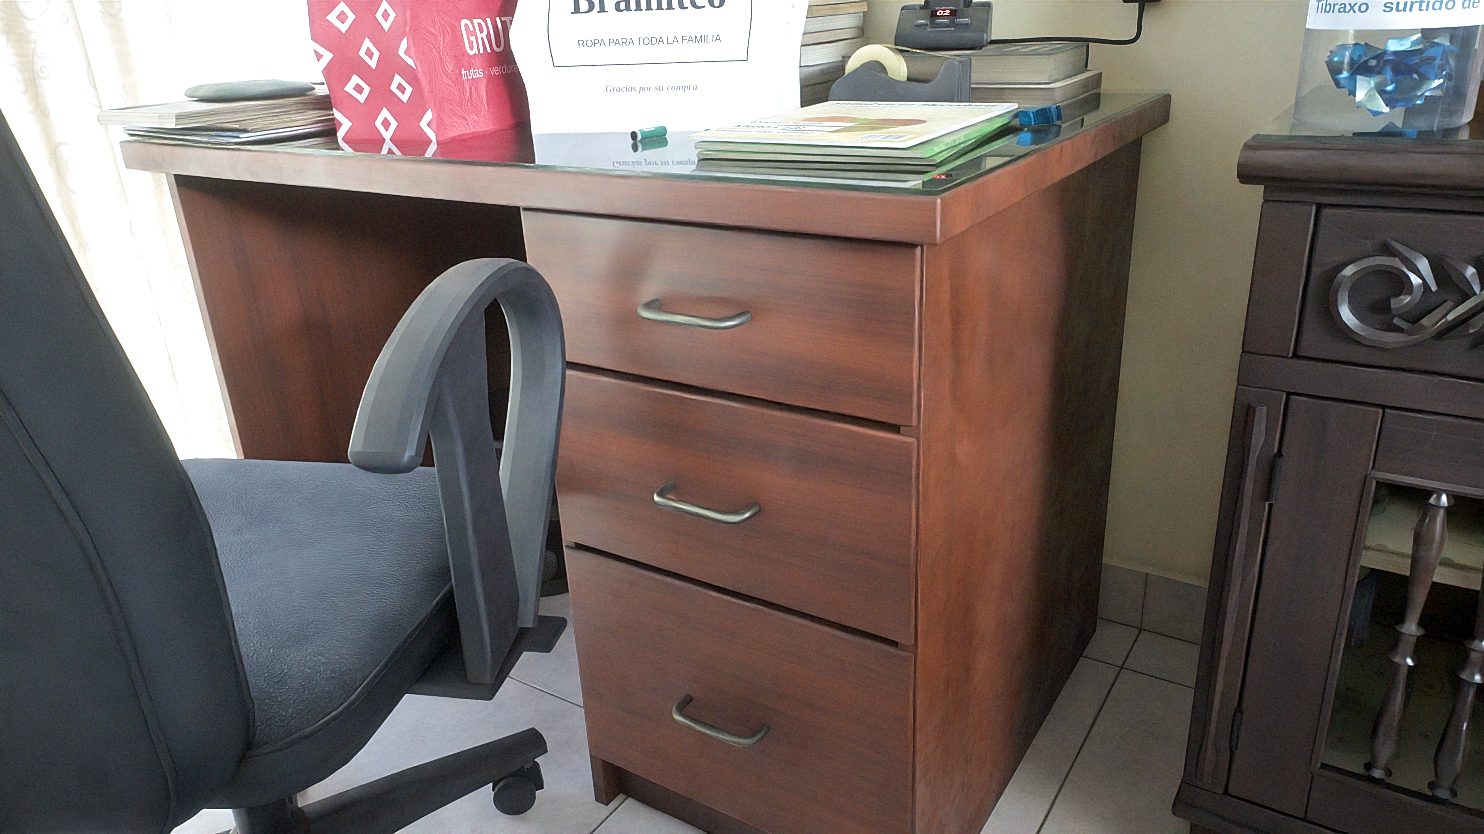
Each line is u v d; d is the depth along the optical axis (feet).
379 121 3.739
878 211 2.489
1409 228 2.658
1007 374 3.281
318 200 4.851
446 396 2.515
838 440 2.903
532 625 2.968
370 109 3.741
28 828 2.192
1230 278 4.343
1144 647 4.958
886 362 2.734
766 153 2.913
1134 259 4.527
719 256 2.910
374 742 4.565
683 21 3.636
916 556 2.909
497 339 5.950
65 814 2.162
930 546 2.960
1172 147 4.293
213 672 2.160
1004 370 3.249
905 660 3.040
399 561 2.968
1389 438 2.848
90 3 4.470
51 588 1.895
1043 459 3.793
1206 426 4.603
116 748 2.071
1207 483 4.687
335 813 3.519
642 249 3.053
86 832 2.200
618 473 3.431
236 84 4.045
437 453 2.602
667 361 3.148
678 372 3.139
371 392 2.346
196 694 2.123
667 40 3.666
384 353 2.411
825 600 3.129
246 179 3.831
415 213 5.324
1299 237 2.796
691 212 2.789
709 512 3.110
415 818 3.726
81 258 4.494
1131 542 4.981
